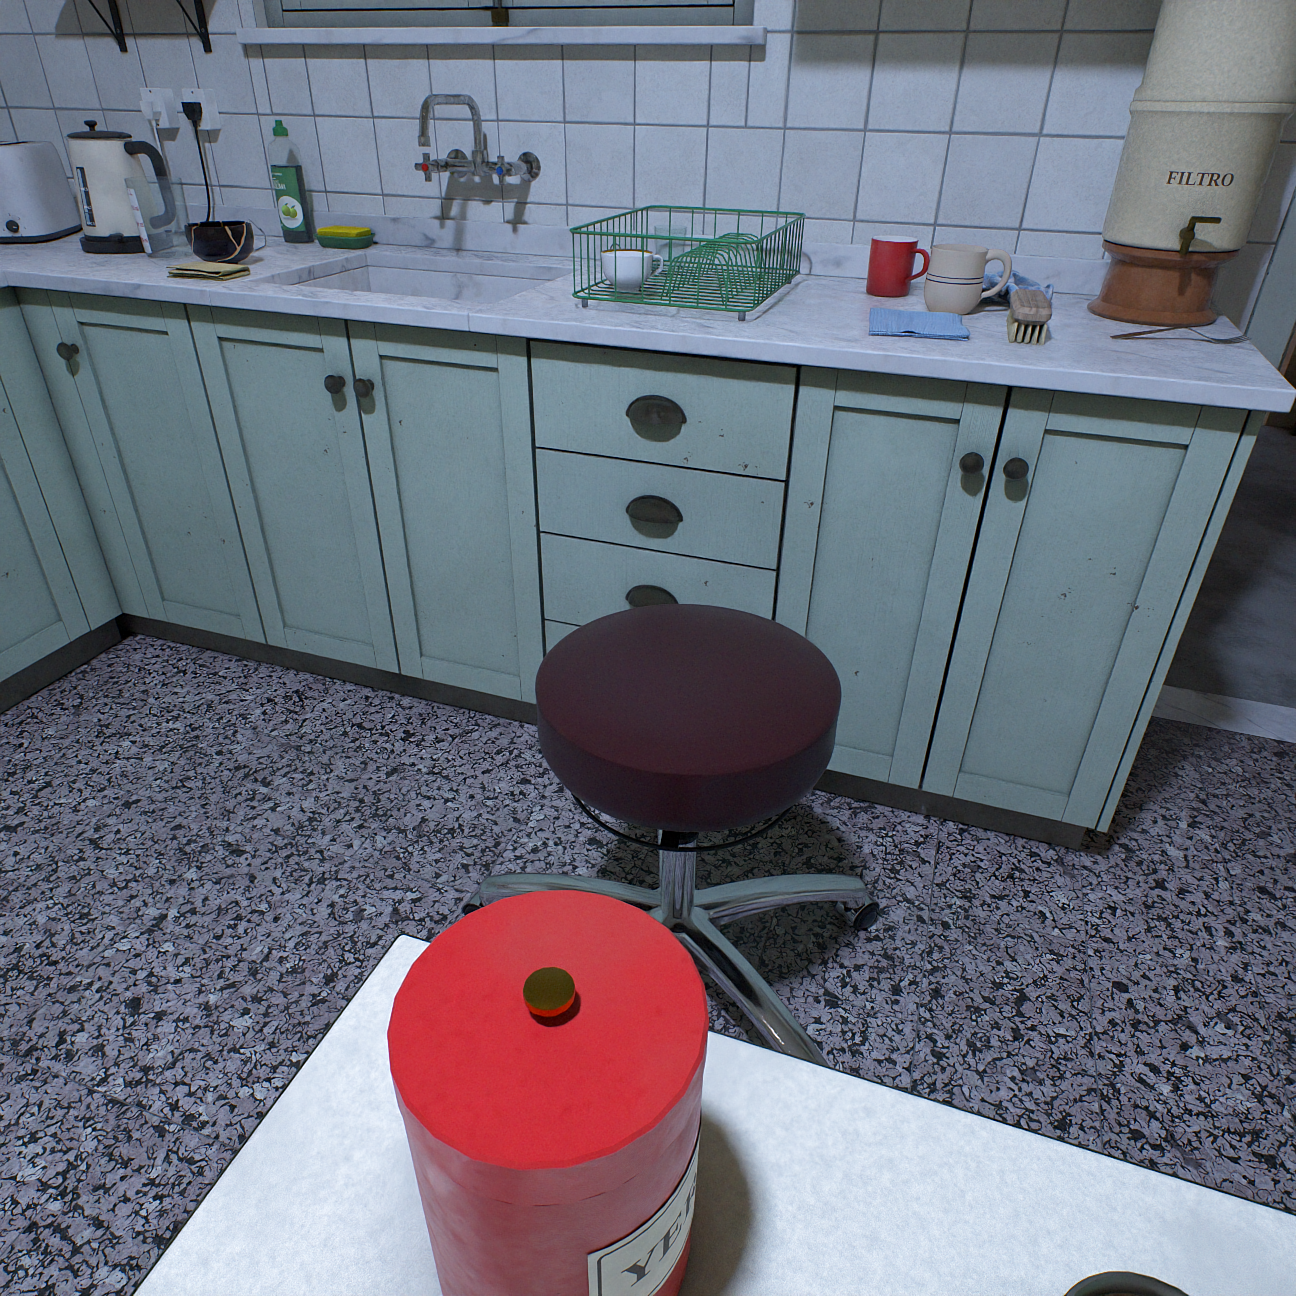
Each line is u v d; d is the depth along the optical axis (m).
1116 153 1.563
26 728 1.946
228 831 1.685
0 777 1.807
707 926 1.318
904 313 1.450
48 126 2.247
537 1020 0.310
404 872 1.605
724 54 1.686
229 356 1.702
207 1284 0.377
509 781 1.819
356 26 1.916
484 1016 0.311
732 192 1.798
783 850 1.664
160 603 2.109
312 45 1.932
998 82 1.569
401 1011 0.312
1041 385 1.226
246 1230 0.395
